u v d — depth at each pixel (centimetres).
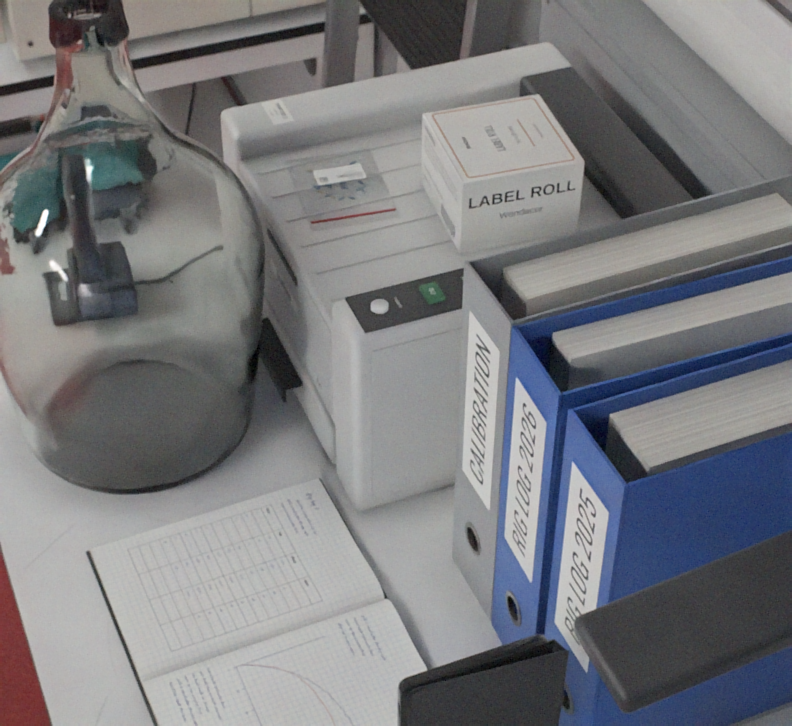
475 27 179.3
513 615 125.0
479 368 117.9
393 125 153.0
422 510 140.4
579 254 117.8
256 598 131.7
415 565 135.6
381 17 208.0
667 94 150.1
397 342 127.9
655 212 119.7
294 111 150.4
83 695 125.5
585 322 111.9
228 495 141.6
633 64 154.5
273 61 235.0
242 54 232.2
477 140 137.8
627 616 83.4
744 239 119.4
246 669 125.9
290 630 130.0
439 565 135.6
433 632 130.3
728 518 105.2
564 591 112.6
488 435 119.9
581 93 153.2
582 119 149.8
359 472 136.0
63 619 131.1
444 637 129.9
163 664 126.8
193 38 229.6
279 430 147.8
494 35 181.0
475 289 114.6
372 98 152.2
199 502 141.0
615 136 147.7
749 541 107.9
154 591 132.5
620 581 104.7
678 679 80.5
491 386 116.6
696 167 147.5
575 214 139.0
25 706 234.0
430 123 139.7
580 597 110.0
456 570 135.2
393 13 204.3
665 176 142.9
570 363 109.4
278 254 142.2
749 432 103.8
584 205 143.4
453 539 134.5
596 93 153.3
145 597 132.0
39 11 217.4
